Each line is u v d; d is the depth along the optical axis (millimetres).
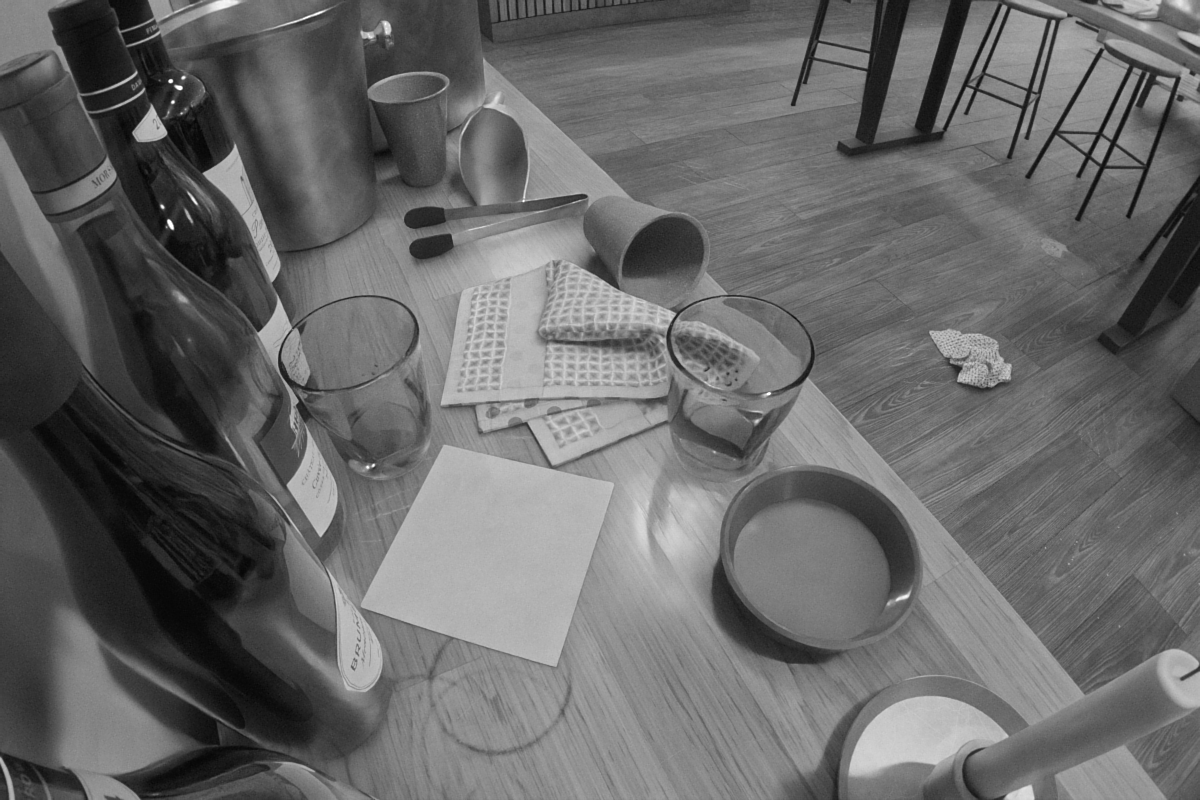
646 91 3045
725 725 311
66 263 344
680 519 395
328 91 493
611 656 337
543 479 413
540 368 465
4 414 125
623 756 301
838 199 2362
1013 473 1501
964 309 1932
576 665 333
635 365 466
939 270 2069
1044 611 1250
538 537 385
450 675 328
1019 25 4476
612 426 438
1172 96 2002
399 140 614
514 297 516
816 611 345
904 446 1563
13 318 120
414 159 633
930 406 1653
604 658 336
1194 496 1434
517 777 294
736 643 341
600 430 436
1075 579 1297
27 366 125
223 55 420
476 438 437
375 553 377
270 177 516
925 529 387
